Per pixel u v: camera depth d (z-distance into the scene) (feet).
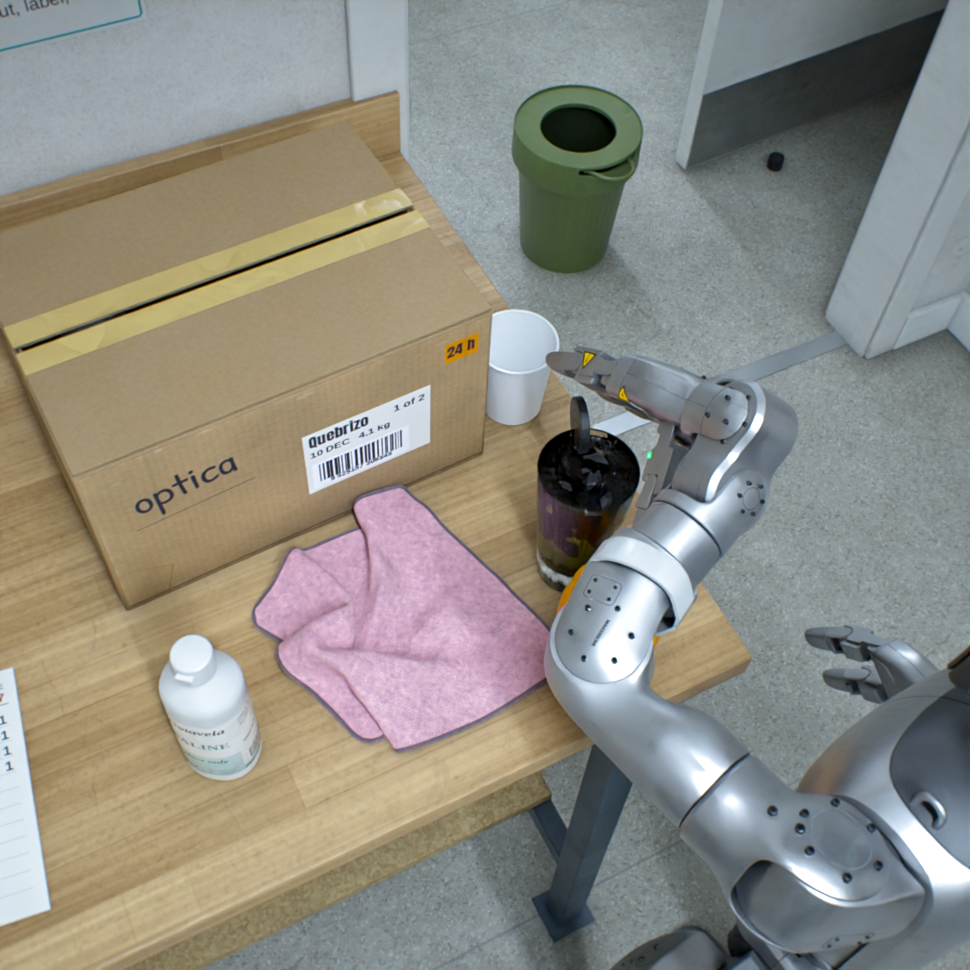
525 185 7.812
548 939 5.703
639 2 10.163
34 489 3.618
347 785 3.119
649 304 8.130
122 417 2.944
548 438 3.799
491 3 10.079
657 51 9.775
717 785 2.300
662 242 8.484
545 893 5.815
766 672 6.560
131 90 3.912
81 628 3.354
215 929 4.981
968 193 6.945
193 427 2.939
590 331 7.968
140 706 3.225
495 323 3.715
